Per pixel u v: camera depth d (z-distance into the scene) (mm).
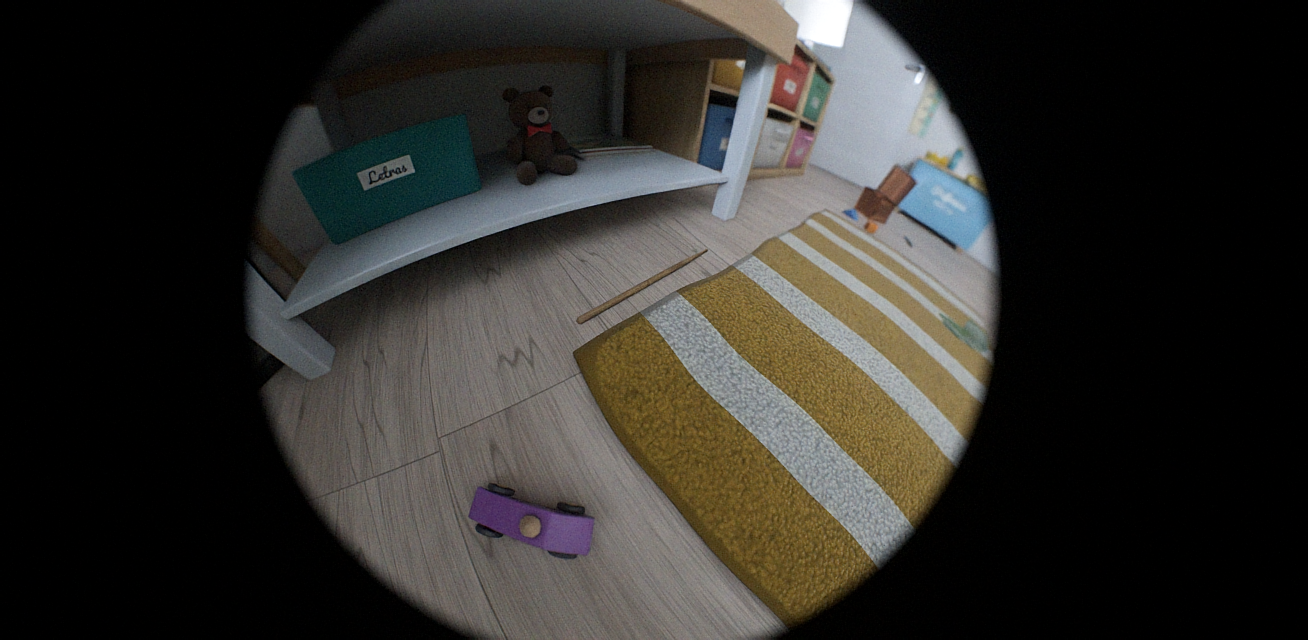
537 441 208
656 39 463
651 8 274
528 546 136
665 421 221
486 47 443
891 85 857
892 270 474
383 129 445
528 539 122
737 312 334
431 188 318
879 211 752
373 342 264
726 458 192
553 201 337
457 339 287
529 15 287
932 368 244
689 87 549
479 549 127
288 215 363
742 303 347
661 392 244
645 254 444
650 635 88
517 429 214
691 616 98
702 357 279
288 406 159
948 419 175
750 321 324
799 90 713
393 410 202
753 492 166
